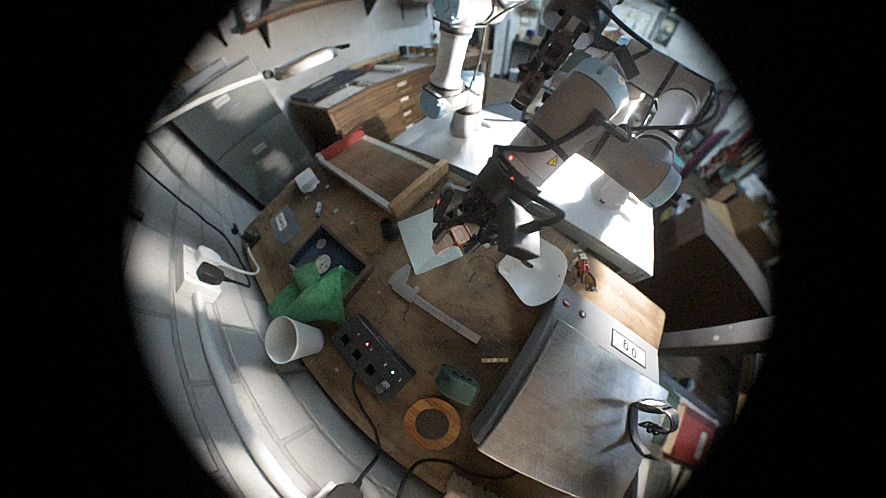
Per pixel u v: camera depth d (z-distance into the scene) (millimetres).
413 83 1101
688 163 1011
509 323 334
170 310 121
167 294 127
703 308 706
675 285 837
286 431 161
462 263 387
